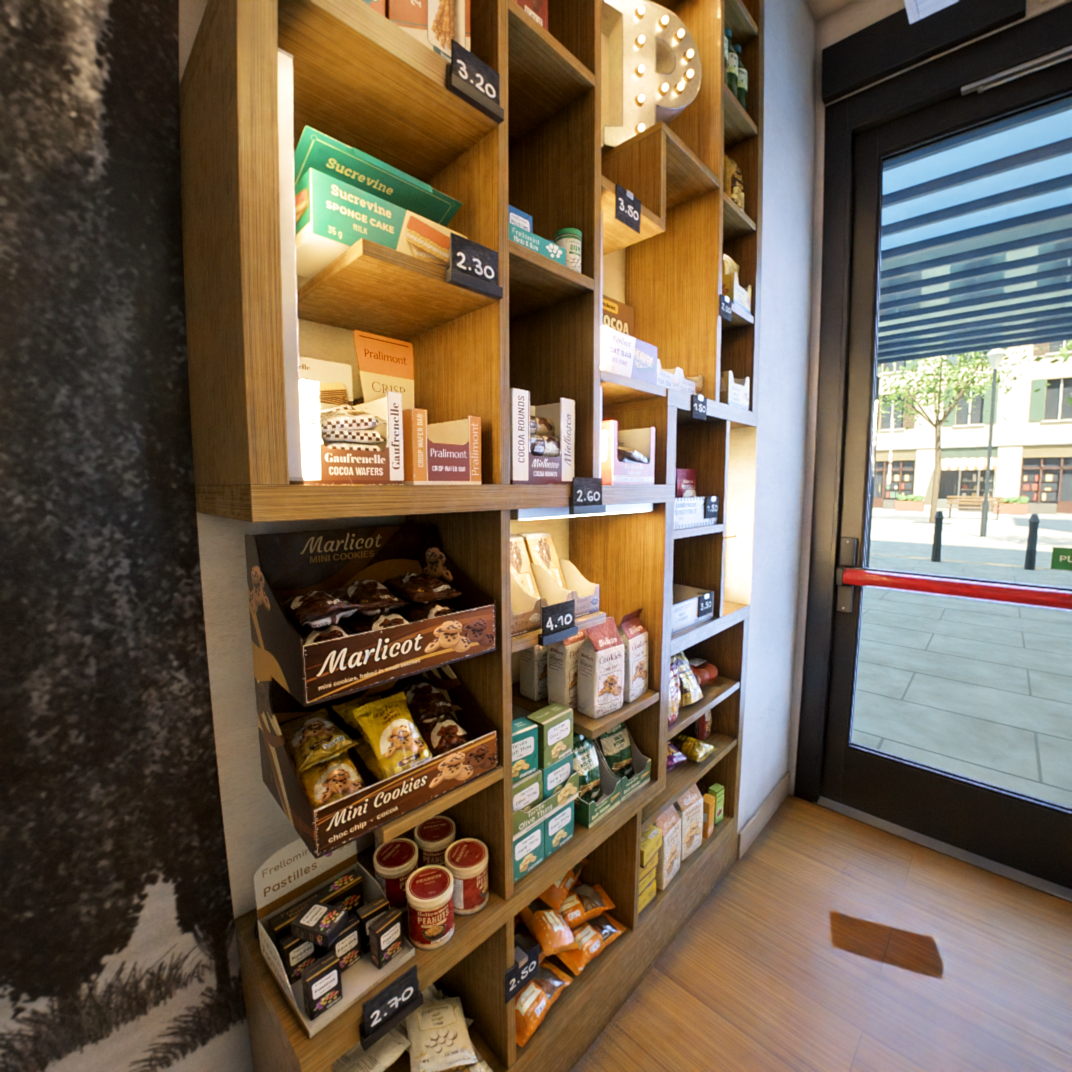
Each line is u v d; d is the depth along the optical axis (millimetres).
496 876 849
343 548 830
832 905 1430
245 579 776
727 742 1534
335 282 660
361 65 597
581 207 900
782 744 1902
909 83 1532
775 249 1507
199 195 598
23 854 599
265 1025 702
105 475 641
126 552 663
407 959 721
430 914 737
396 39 582
